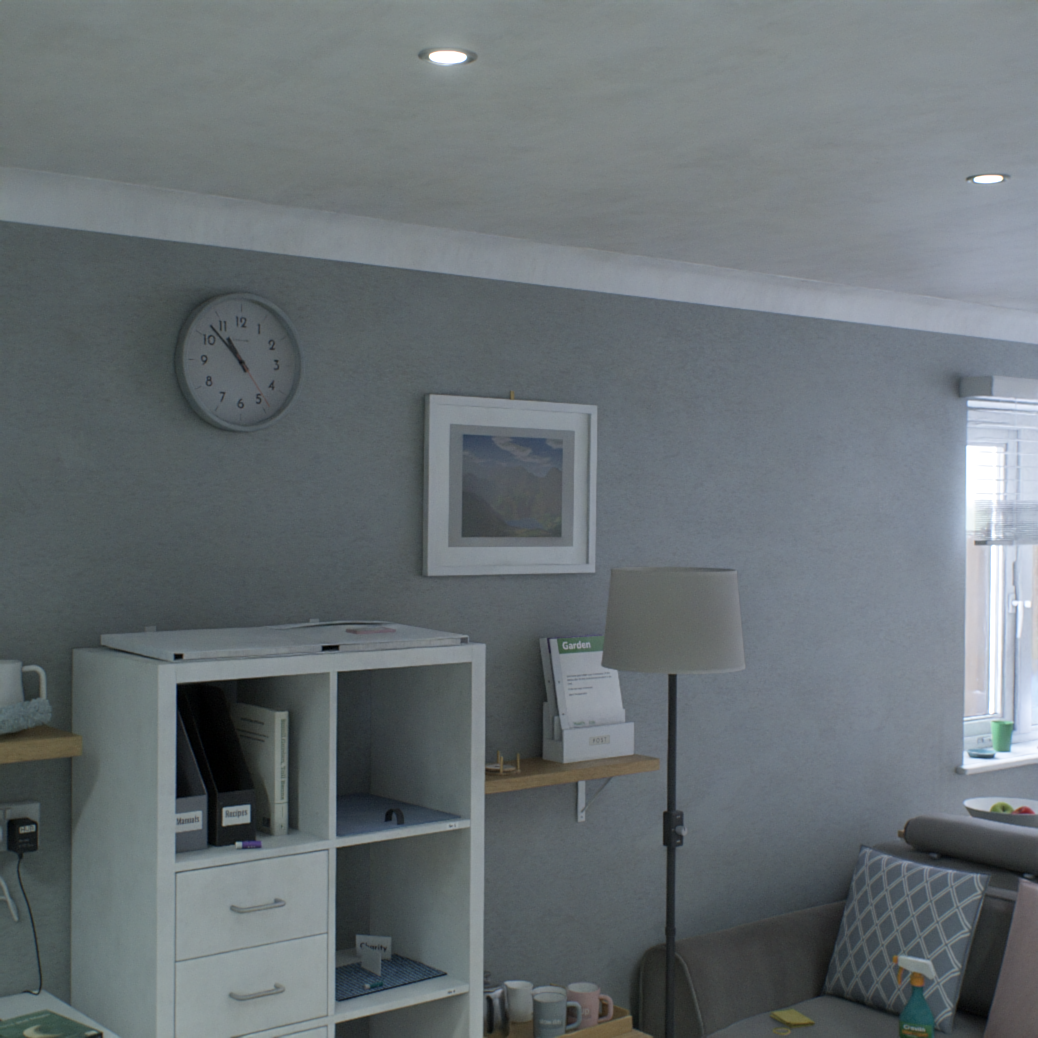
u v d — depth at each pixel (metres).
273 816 3.198
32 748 2.985
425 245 3.751
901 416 4.925
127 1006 3.025
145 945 2.965
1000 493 5.073
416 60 2.299
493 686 3.929
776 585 4.575
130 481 3.316
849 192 3.249
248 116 2.644
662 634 3.677
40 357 3.190
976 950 4.056
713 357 4.400
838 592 4.748
